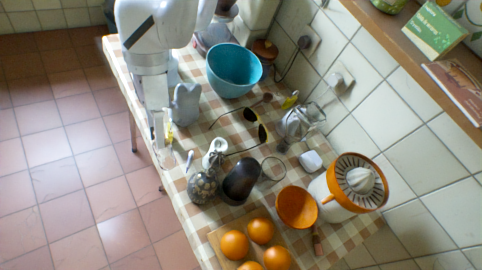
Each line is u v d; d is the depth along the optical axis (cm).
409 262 82.4
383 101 74.0
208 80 85.8
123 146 153.7
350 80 79.6
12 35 171.1
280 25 98.0
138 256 127.8
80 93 163.4
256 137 87.0
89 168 142.3
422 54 48.7
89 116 157.4
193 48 100.1
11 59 162.3
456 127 61.4
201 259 65.2
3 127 140.9
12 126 142.4
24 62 163.7
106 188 139.5
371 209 64.6
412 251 80.3
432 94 45.5
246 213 71.8
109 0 173.0
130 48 43.0
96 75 173.2
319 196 74.1
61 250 120.7
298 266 68.1
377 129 78.0
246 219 70.6
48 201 129.2
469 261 67.9
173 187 71.1
